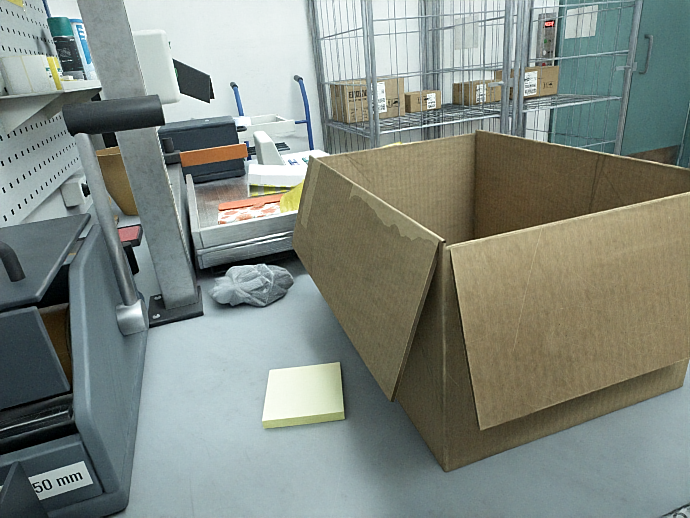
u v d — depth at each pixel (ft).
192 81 5.546
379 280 1.168
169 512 1.155
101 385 1.144
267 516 1.120
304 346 1.778
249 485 1.208
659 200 1.073
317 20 8.059
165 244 2.005
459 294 0.944
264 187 3.316
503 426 1.185
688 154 12.313
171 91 5.278
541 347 1.005
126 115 1.333
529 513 1.064
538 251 0.989
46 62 2.654
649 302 1.080
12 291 1.018
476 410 0.971
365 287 1.243
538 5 9.488
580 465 1.170
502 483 1.143
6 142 2.653
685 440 1.211
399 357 1.031
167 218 1.969
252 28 7.894
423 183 2.138
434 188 2.166
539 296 0.996
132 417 1.373
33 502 1.004
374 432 1.338
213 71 7.930
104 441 1.072
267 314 2.035
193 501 1.179
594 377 1.048
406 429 1.337
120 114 1.327
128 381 1.417
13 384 0.999
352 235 1.372
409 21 8.733
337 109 8.160
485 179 2.133
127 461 1.219
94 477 1.081
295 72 8.380
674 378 1.354
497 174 2.037
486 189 2.142
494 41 9.449
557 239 1.000
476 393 0.966
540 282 0.995
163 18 7.418
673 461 1.156
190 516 1.139
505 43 6.628
